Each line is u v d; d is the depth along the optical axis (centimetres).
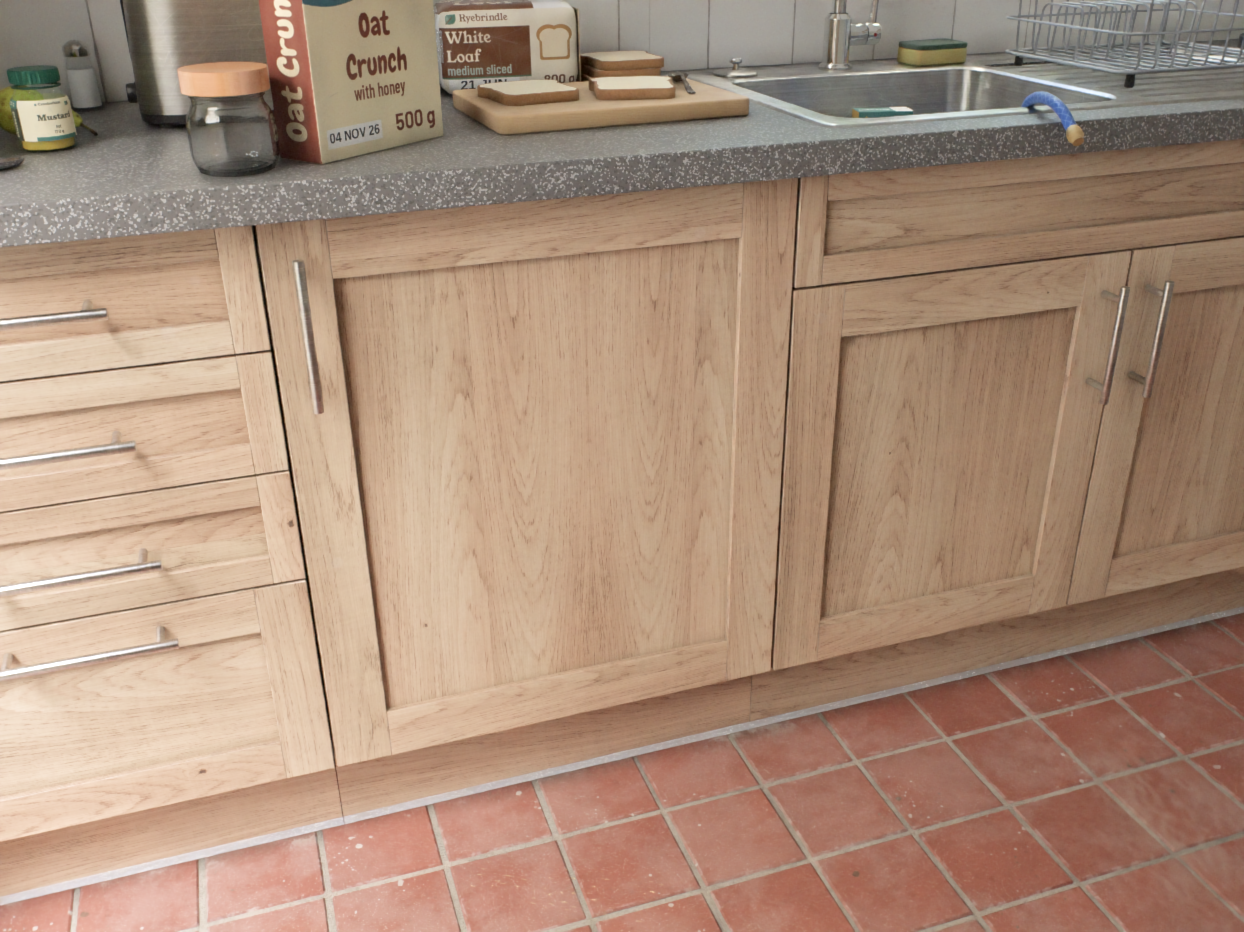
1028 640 193.2
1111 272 158.2
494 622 150.1
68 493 124.4
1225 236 162.2
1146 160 152.4
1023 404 164.0
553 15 161.1
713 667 164.5
